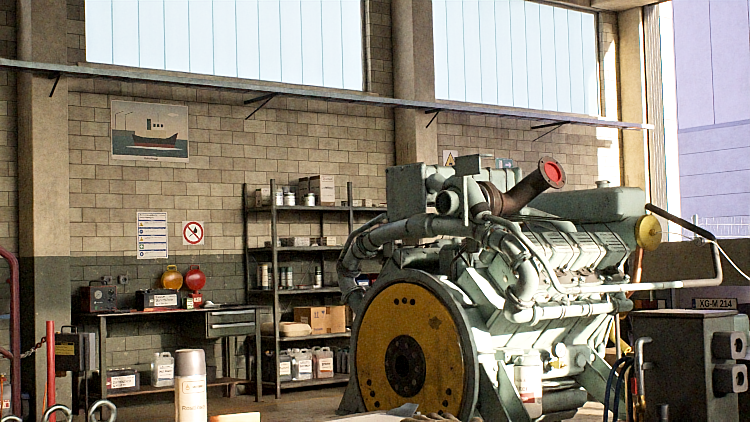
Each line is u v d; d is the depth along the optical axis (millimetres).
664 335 2879
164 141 9286
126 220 9021
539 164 4204
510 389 3969
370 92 10821
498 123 11957
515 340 4283
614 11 13365
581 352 4463
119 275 8952
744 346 2797
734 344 2803
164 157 9277
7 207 8383
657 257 10965
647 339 2898
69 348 7170
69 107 8756
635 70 13191
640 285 4133
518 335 4262
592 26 13264
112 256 8921
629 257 11232
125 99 9078
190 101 9477
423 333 4128
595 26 13281
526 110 12219
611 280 4358
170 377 8858
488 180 4578
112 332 8883
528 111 12240
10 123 8437
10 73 8460
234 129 9751
